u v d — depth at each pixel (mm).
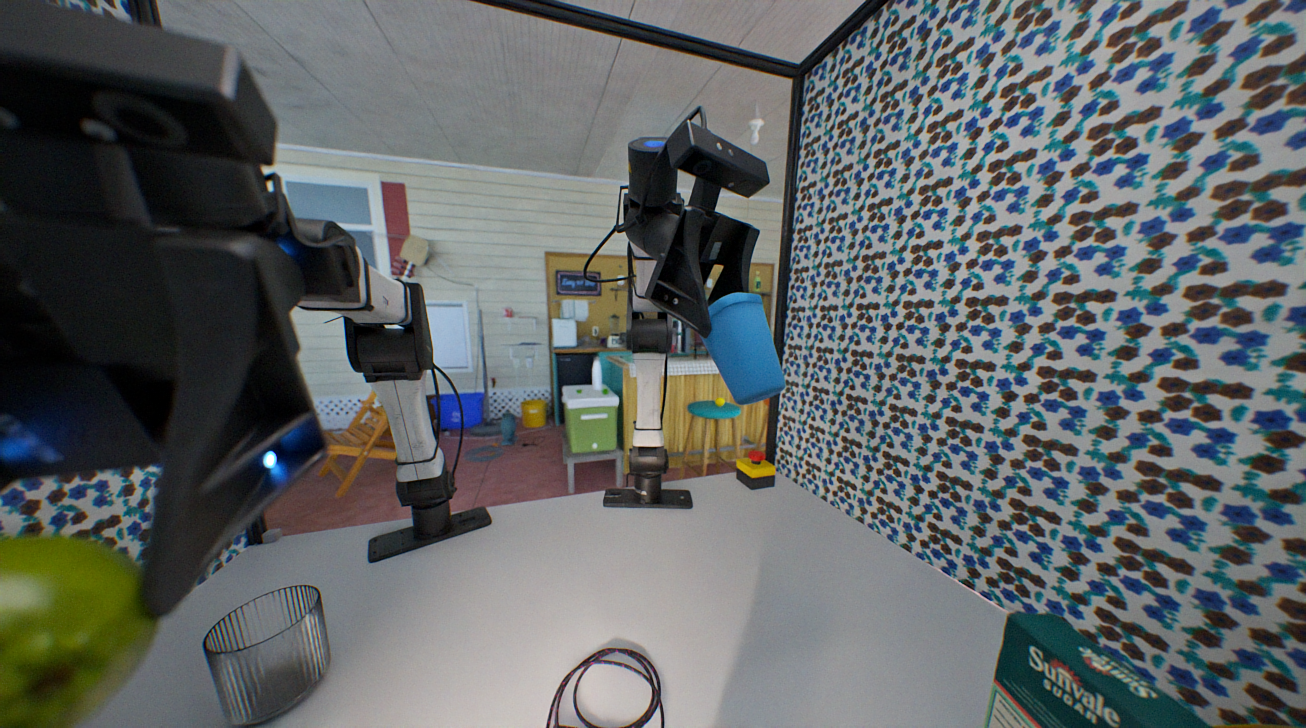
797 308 839
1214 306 328
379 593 518
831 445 763
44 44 101
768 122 2672
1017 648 267
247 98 126
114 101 110
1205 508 338
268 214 222
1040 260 438
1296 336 294
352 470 2440
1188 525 348
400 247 3760
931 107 545
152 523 108
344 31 1820
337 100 2515
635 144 377
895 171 603
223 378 123
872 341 659
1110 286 386
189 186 166
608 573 560
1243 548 321
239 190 182
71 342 124
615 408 2481
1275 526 306
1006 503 482
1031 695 256
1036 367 446
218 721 352
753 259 4937
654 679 394
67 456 140
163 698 374
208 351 122
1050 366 434
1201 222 333
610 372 4100
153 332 131
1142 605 377
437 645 435
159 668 406
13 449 132
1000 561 492
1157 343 359
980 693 380
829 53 715
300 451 168
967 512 527
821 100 742
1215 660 337
